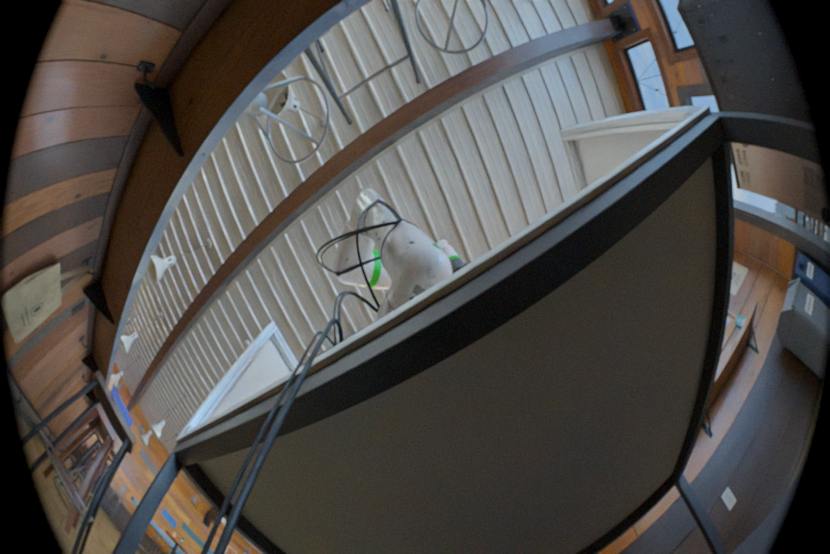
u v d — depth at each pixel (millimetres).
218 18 378
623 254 314
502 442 407
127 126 338
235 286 2939
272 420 340
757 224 695
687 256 312
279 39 419
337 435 402
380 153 2520
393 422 391
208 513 4775
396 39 2141
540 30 2047
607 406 397
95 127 207
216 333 3149
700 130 211
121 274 570
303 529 525
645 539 601
